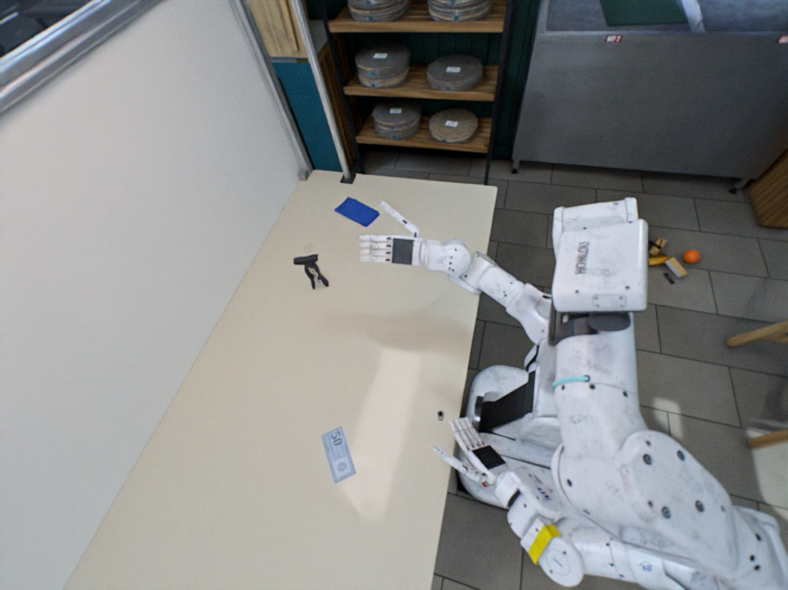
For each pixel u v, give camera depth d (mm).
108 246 836
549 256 2167
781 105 1791
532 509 697
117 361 904
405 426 982
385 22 1780
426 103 2468
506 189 2510
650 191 2358
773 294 1885
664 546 411
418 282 1233
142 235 914
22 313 698
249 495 931
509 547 1434
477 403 1509
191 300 1105
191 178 1031
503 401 1130
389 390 1040
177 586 843
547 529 659
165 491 958
